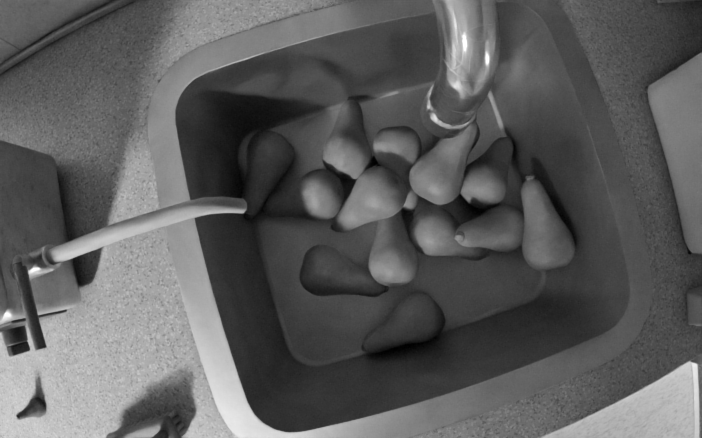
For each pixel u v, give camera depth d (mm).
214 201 273
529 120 449
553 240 400
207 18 351
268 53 349
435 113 161
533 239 416
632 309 330
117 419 326
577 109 349
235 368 328
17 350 268
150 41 350
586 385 328
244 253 450
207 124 416
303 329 508
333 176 463
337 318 509
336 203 458
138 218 249
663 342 330
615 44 350
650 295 330
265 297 480
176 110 345
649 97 339
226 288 366
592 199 367
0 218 236
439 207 472
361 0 349
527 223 430
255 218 517
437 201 441
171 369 330
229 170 476
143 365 330
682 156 312
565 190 414
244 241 462
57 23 333
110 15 353
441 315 457
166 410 328
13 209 253
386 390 372
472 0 107
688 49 351
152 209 339
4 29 295
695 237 315
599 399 327
